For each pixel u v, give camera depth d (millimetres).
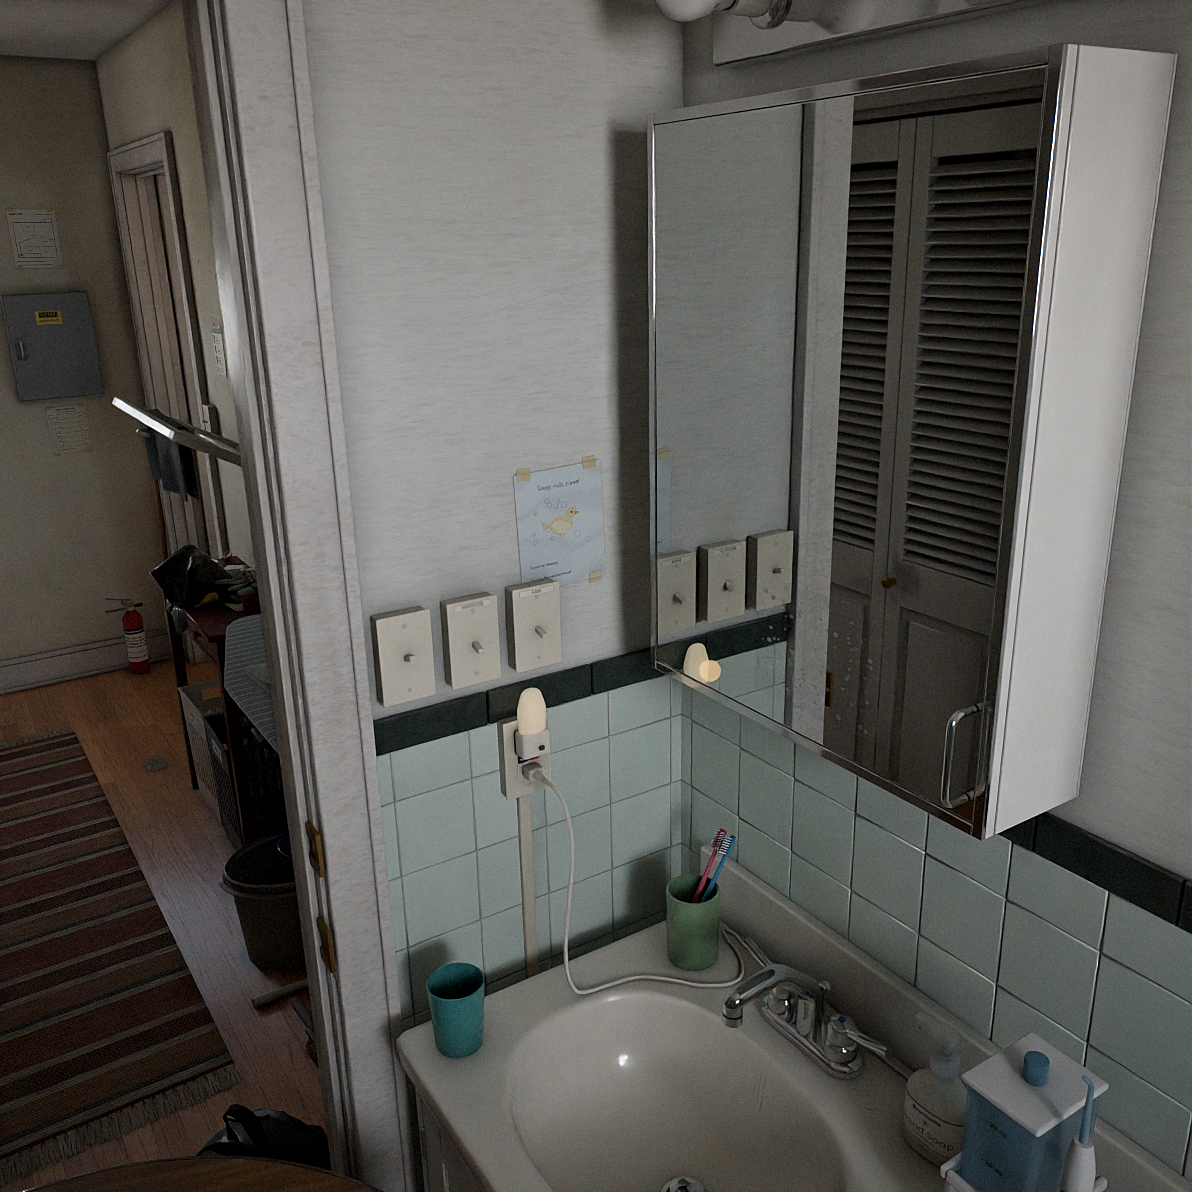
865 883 1353
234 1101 2388
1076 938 1103
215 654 2997
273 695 1392
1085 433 926
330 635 1273
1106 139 843
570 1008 1438
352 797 1345
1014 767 998
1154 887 1012
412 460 1295
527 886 1542
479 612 1367
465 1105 1280
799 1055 1344
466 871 1487
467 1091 1300
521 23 1231
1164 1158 1064
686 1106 1427
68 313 4276
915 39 1065
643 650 1556
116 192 4239
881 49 1101
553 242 1322
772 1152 1329
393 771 1384
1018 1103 986
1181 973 1009
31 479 4439
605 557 1486
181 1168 1272
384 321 1233
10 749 4058
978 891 1199
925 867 1261
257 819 3240
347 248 1189
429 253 1241
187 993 2724
